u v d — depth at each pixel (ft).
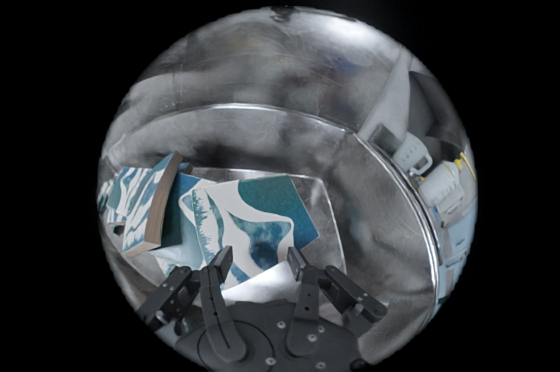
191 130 0.587
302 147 0.890
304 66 0.361
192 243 0.411
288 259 0.344
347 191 0.815
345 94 0.504
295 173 1.184
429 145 0.741
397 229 0.356
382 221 0.463
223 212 0.509
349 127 0.751
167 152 0.666
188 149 0.733
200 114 0.503
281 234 0.608
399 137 0.893
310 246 0.756
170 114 0.404
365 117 0.636
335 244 0.803
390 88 0.405
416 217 0.259
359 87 0.425
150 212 0.235
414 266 0.197
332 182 1.053
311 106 0.625
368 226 0.563
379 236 0.464
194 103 0.447
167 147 0.620
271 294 0.496
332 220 0.949
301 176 1.223
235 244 0.465
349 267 0.642
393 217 0.393
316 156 0.980
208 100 0.474
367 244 0.540
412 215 0.282
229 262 0.262
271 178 0.775
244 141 0.796
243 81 0.425
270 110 0.596
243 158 0.952
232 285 0.354
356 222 0.678
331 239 0.826
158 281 0.245
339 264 0.697
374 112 0.724
